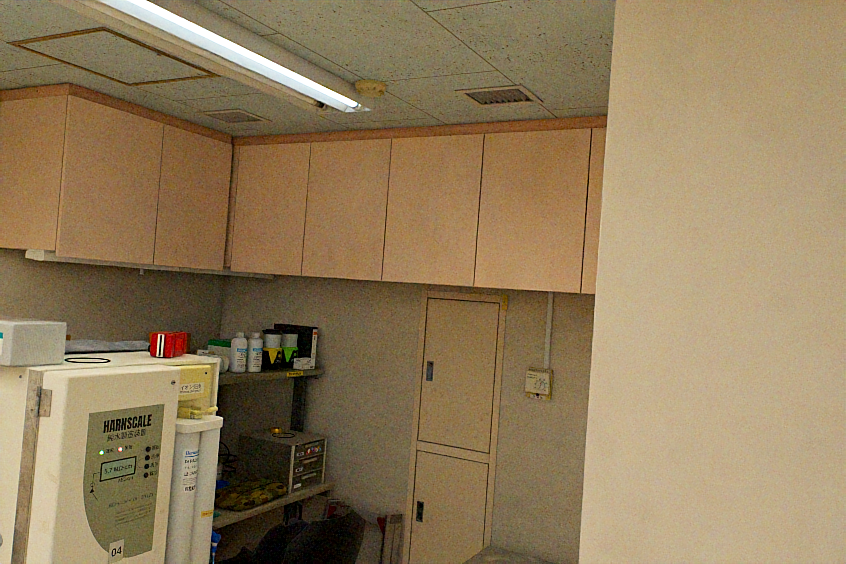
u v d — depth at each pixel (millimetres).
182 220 3116
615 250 1357
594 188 2541
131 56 2270
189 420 2002
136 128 2888
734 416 1243
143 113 2928
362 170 3024
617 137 1367
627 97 1362
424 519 3282
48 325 1723
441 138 2850
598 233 2525
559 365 3020
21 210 2738
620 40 1375
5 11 1960
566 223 2583
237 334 3158
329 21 1846
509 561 2949
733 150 1268
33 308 3012
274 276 3792
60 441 1611
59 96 2664
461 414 3222
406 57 2081
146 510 1825
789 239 1218
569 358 3001
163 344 2046
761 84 1252
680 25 1323
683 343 1289
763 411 1222
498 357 3149
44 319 3057
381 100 2565
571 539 2956
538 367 3063
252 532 3765
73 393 1628
